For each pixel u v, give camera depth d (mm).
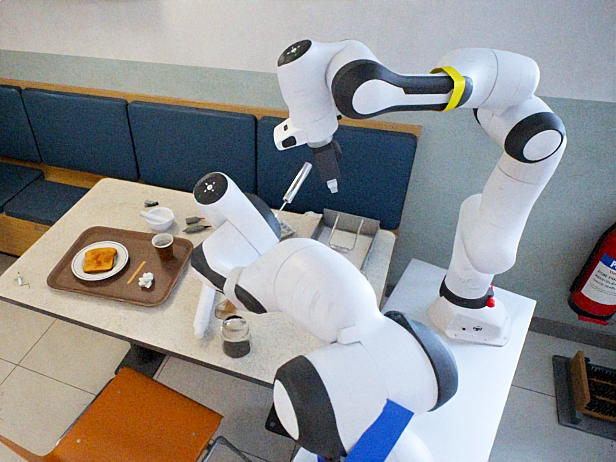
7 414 2036
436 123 1729
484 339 1359
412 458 518
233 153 2103
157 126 2184
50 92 2341
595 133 1547
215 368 1276
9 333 2375
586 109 1514
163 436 1439
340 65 829
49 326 2389
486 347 1347
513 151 937
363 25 1616
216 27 1827
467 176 1810
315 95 881
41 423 1992
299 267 598
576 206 1720
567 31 1406
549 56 1463
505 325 1386
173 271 1545
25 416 2022
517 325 1394
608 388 1836
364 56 816
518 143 920
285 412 523
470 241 1165
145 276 1494
